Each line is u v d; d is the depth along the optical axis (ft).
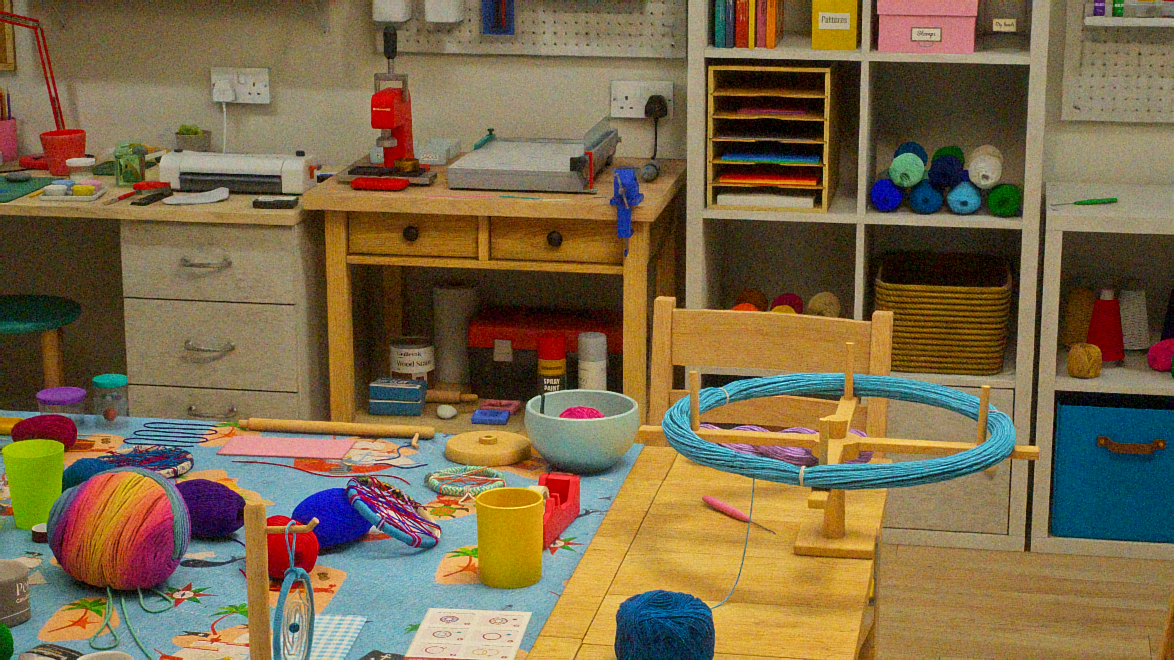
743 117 16.364
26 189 17.244
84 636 8.449
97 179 17.698
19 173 17.528
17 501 9.576
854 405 9.773
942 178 16.241
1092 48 16.955
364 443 10.801
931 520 16.732
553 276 18.218
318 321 17.176
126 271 16.775
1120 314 17.024
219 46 18.270
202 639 8.419
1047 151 17.278
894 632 15.137
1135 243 17.321
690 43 16.220
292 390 16.759
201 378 16.868
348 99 18.180
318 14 17.870
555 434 10.203
